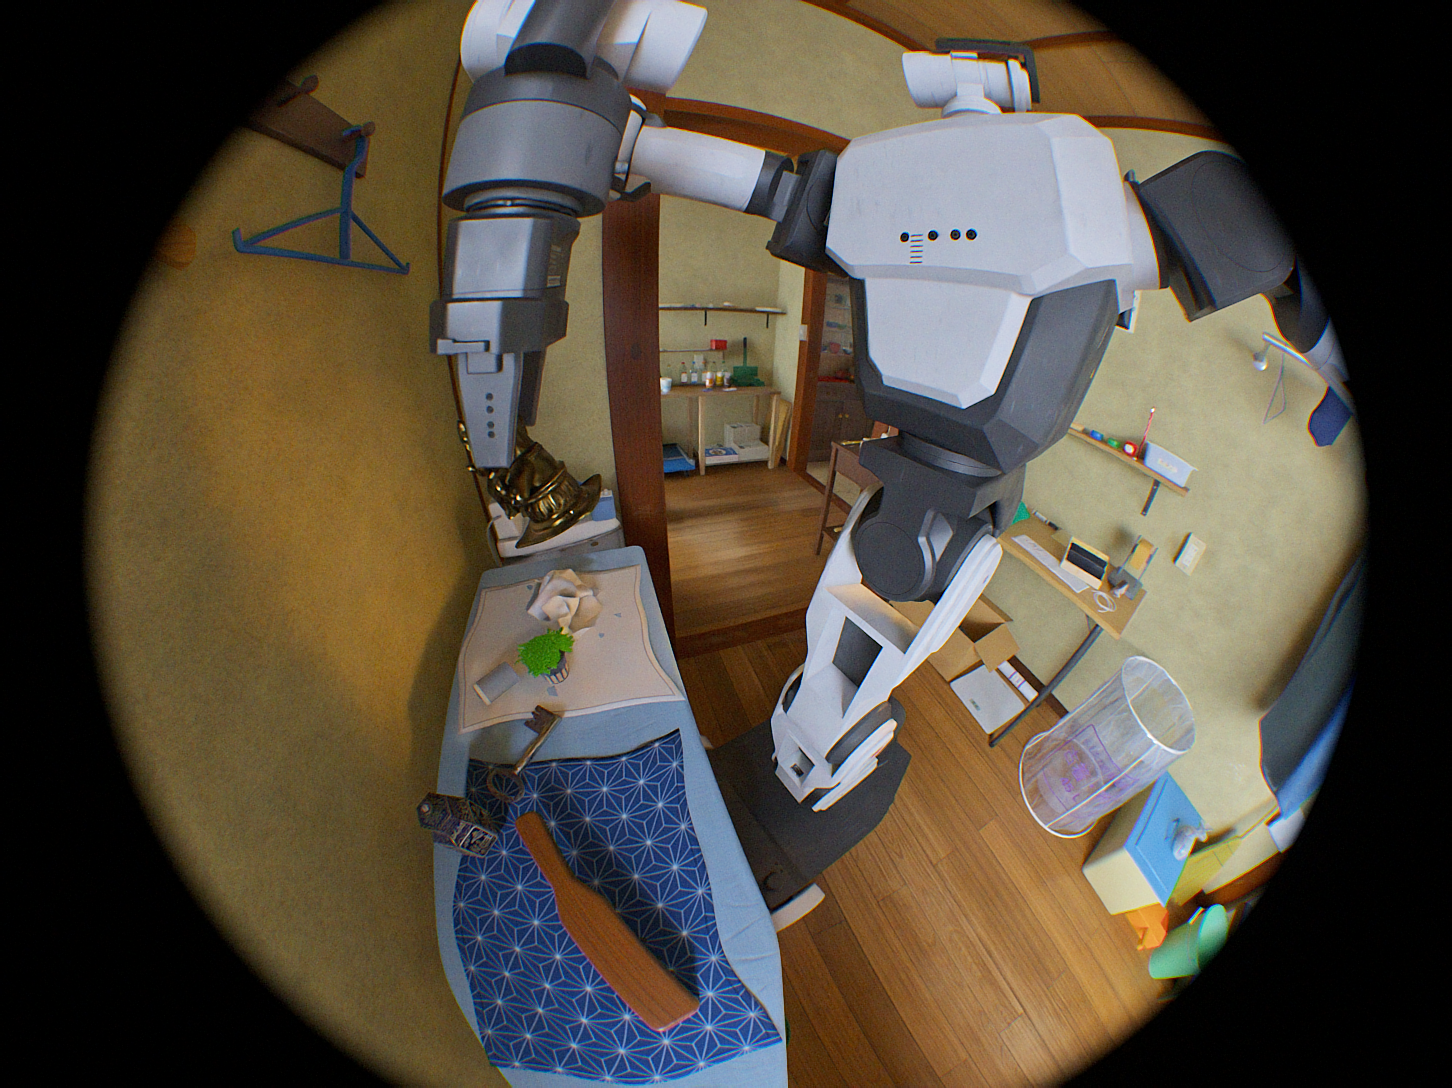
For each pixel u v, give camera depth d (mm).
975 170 117
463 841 197
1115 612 628
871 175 176
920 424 278
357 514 313
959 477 270
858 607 423
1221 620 405
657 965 152
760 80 409
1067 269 111
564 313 176
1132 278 100
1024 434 202
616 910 210
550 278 128
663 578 1138
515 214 95
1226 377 295
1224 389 316
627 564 659
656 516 1009
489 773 303
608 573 632
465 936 146
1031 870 572
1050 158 74
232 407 101
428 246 415
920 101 135
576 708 402
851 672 495
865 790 803
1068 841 602
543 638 428
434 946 148
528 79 52
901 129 145
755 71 388
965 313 185
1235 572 362
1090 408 831
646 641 498
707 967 169
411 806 267
